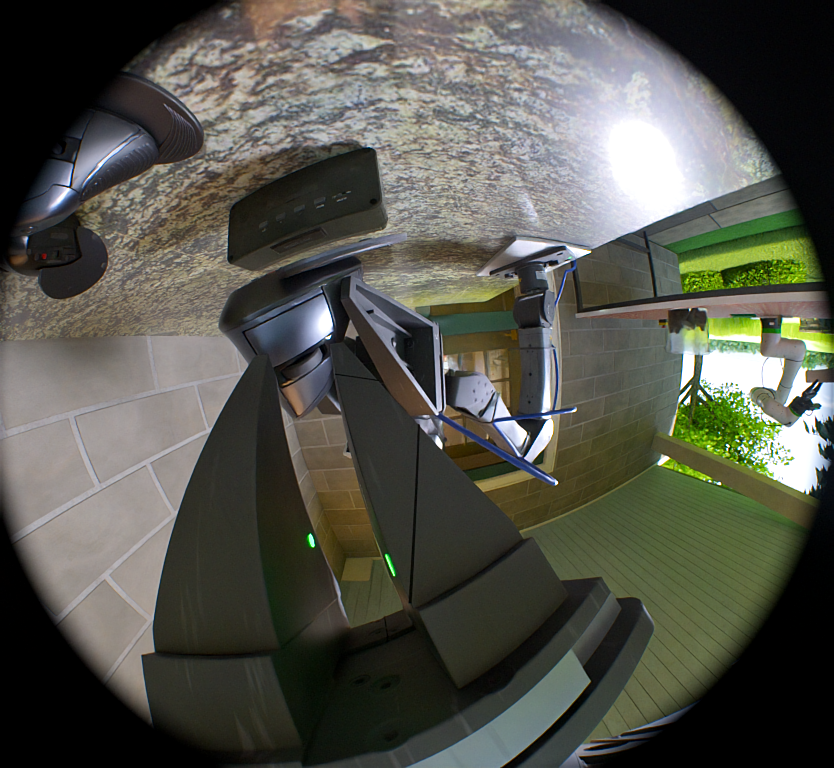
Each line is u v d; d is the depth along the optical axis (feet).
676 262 3.501
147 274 0.424
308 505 3.808
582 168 0.330
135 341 0.963
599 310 2.823
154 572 0.633
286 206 0.367
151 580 0.568
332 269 0.253
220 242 0.509
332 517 4.464
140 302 0.552
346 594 3.573
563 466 4.551
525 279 1.156
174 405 1.395
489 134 0.290
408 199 0.575
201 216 0.348
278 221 0.377
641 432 4.633
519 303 1.230
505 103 0.193
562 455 4.468
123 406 0.827
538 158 0.342
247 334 0.204
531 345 1.200
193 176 0.213
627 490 4.709
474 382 0.862
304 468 4.051
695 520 2.050
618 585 2.061
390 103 0.209
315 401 0.341
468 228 0.806
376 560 4.810
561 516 4.960
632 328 3.923
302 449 4.077
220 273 0.713
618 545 3.010
